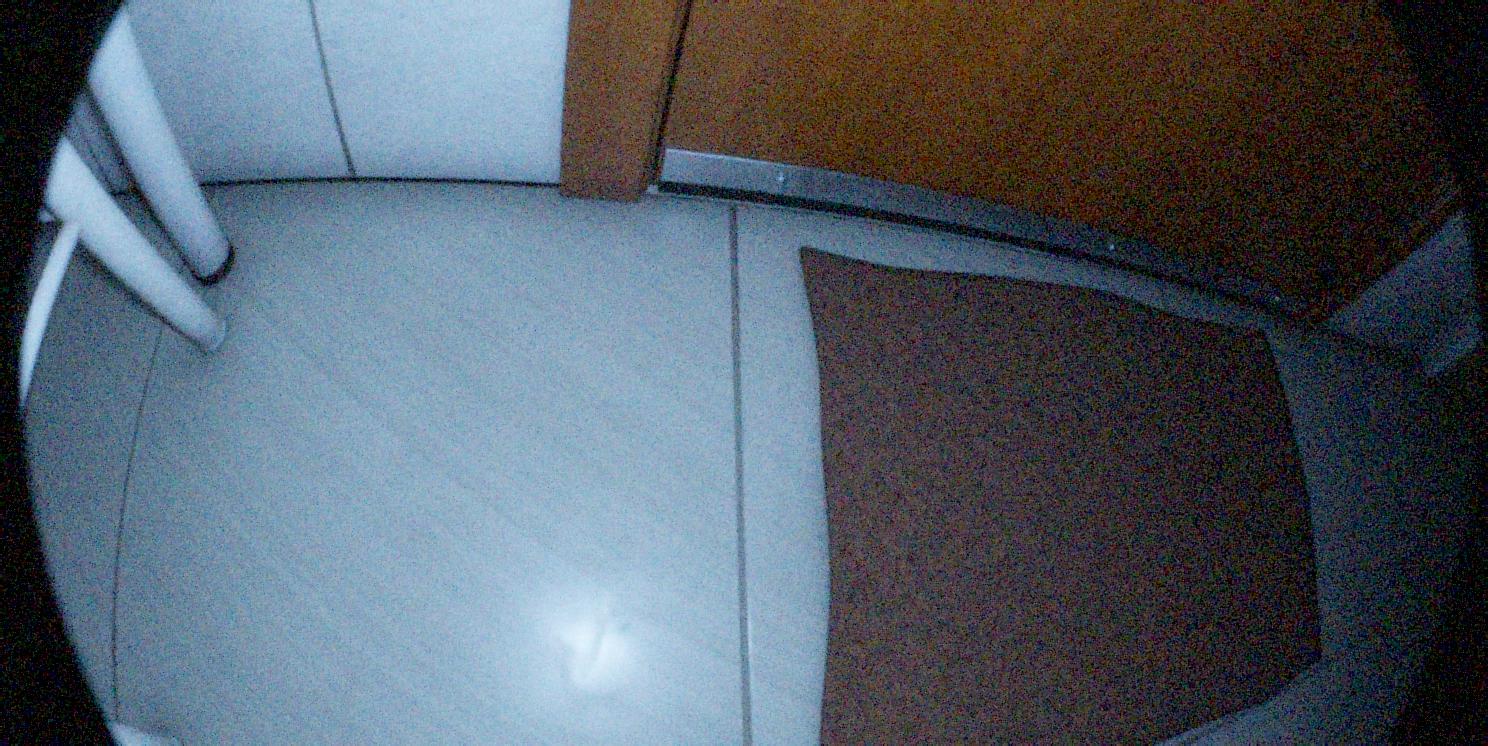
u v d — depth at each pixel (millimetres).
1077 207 509
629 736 338
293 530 331
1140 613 440
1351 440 632
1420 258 514
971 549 428
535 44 354
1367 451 641
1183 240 543
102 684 229
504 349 415
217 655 281
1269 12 287
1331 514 561
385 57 340
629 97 388
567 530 380
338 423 366
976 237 549
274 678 290
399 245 426
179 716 251
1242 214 496
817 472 432
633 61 361
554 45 356
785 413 444
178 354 345
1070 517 459
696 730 348
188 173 297
